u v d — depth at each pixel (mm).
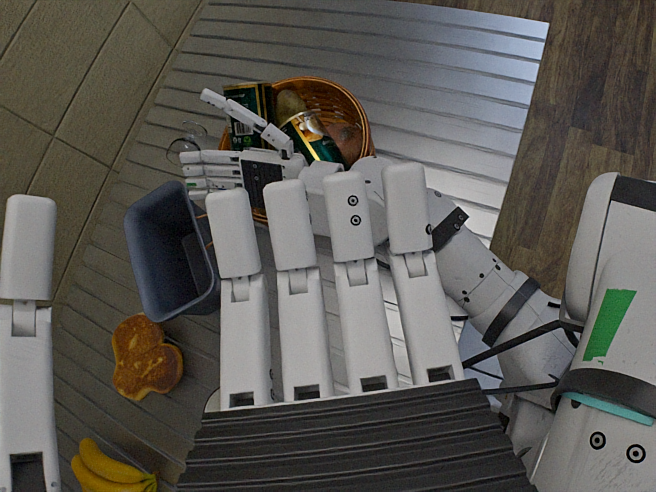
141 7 1001
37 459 90
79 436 743
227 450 90
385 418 94
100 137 1034
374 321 129
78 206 1038
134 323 701
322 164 512
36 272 102
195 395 696
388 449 86
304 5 853
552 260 1301
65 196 992
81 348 792
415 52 747
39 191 919
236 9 909
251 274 139
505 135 661
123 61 1016
